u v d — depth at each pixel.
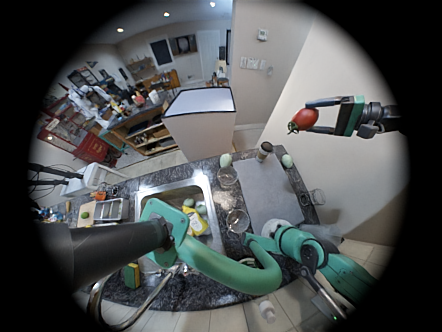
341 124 0.094
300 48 0.481
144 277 0.232
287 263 0.235
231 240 0.311
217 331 0.083
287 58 0.613
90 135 0.947
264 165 0.437
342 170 0.210
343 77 0.112
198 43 2.003
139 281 0.219
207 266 0.059
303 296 0.106
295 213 0.334
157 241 0.054
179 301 0.165
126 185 0.410
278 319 0.081
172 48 1.906
